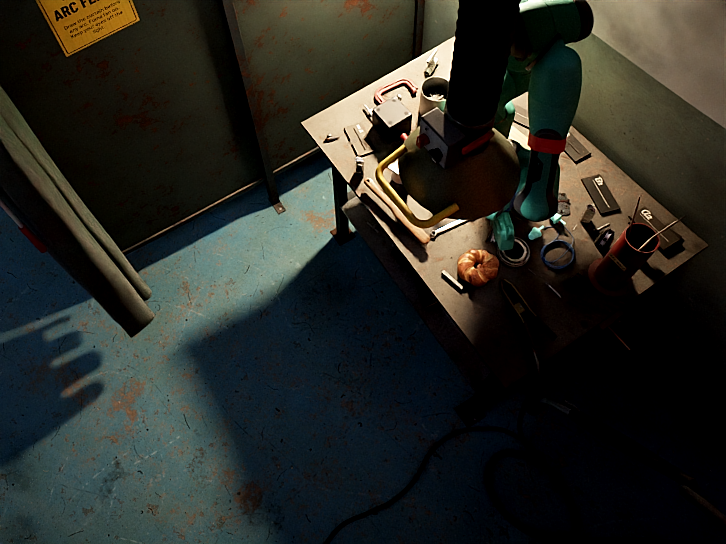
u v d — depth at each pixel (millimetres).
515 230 1574
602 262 1383
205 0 1848
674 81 1310
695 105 1281
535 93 1205
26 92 1798
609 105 1557
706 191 1352
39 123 1897
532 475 1806
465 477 1858
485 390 1687
